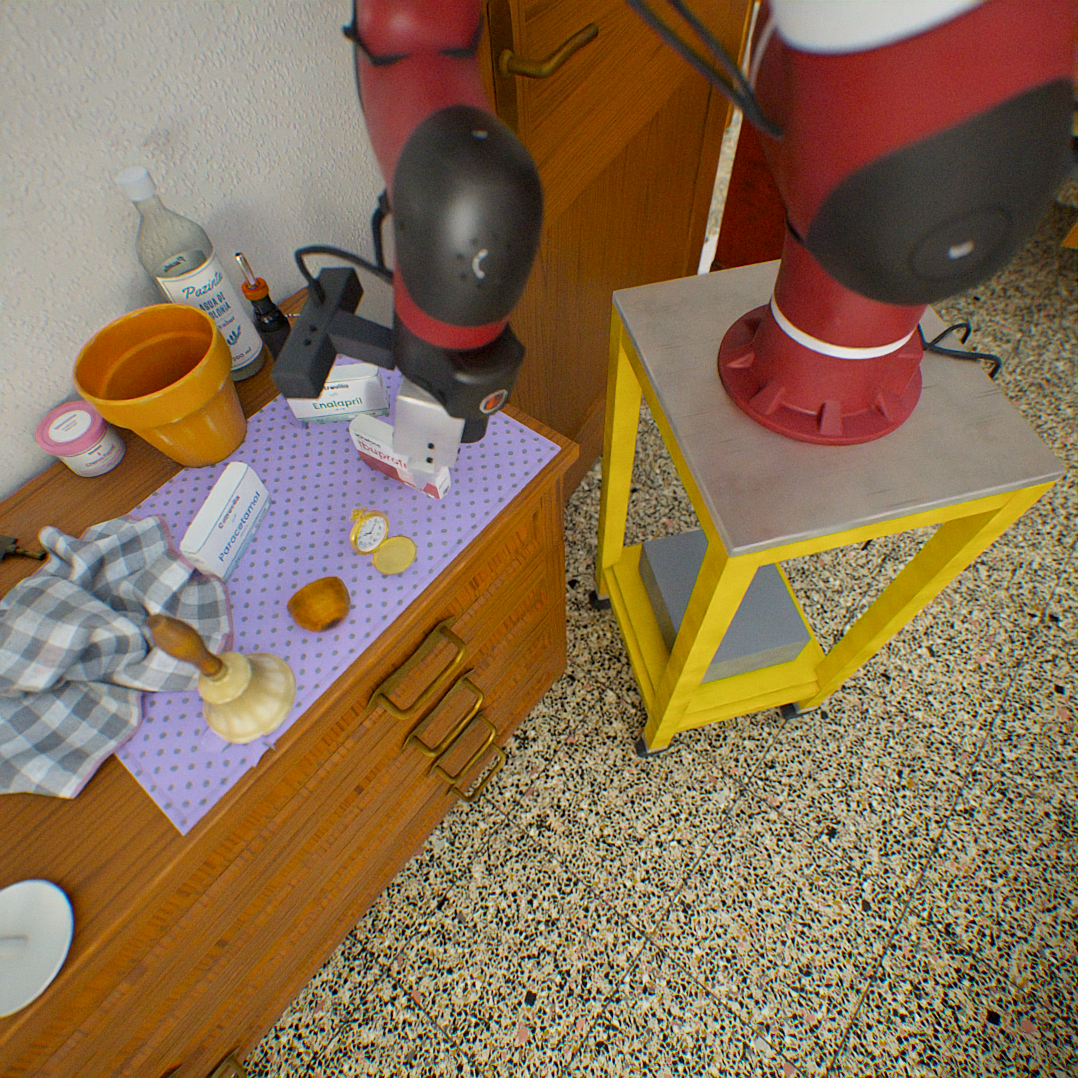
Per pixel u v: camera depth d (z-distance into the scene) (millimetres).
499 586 784
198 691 584
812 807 1248
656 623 1224
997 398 670
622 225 1213
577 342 1267
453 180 361
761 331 664
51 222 622
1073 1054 1037
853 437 641
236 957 748
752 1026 1078
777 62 374
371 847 941
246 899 685
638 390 888
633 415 930
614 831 1244
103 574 642
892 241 314
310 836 731
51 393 704
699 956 1133
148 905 514
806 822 1235
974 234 303
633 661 1202
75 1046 569
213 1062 880
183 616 611
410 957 1153
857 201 304
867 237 319
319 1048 1091
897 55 242
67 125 593
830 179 305
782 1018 1081
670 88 1114
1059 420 1697
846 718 1331
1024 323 1886
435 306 419
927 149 269
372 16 404
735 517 612
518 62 694
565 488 1567
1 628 564
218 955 707
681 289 780
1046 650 1382
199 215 728
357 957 1157
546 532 807
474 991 1123
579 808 1269
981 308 1927
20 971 475
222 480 628
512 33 698
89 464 704
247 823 609
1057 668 1361
